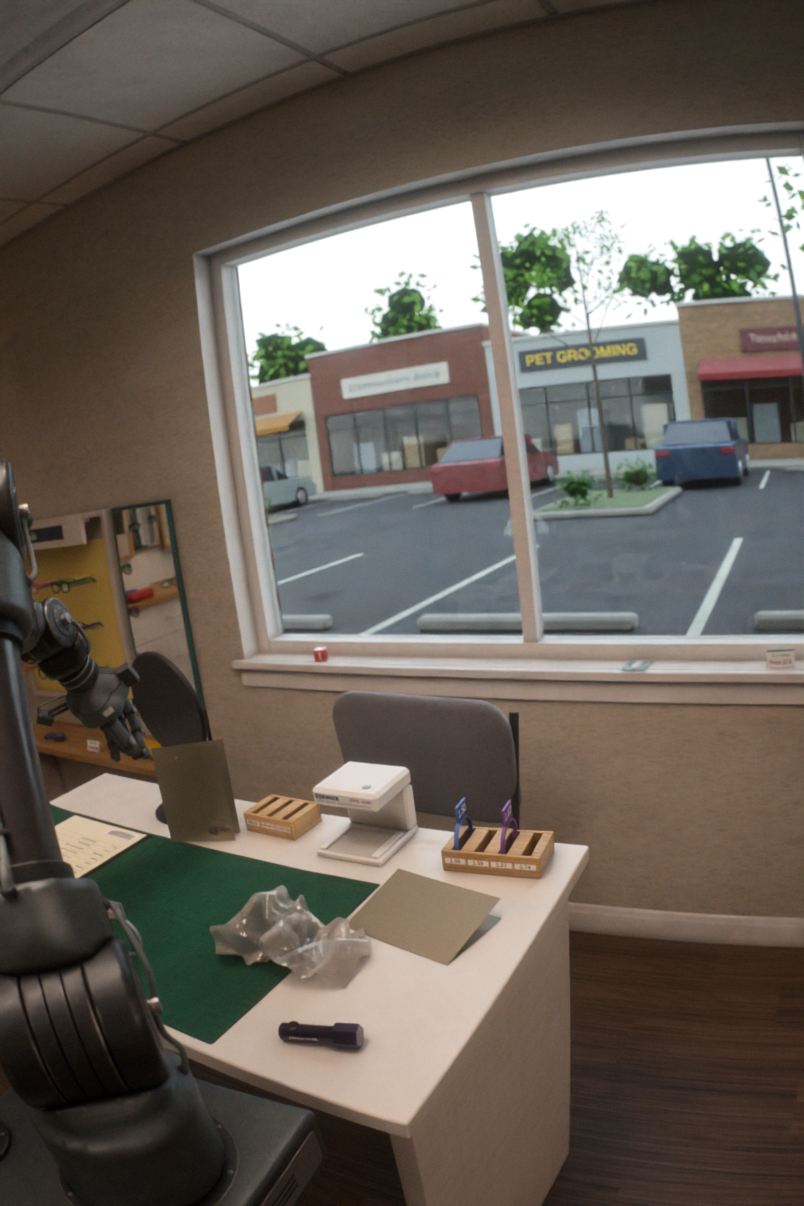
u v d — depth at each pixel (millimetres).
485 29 1593
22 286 2611
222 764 1322
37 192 2186
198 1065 1669
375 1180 1276
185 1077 539
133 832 1361
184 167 2141
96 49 1378
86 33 1290
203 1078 1620
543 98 1613
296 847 1276
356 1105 682
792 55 1295
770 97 1360
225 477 2368
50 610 966
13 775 544
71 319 2508
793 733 1706
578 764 1996
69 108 1650
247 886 1155
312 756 2409
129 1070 465
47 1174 509
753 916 1842
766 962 1760
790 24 1265
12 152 1809
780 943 1806
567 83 1574
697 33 1384
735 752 1787
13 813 529
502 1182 957
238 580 2423
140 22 1310
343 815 2408
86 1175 454
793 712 1697
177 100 1784
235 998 877
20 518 684
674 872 1930
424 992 865
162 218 2224
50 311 2556
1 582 607
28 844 523
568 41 1536
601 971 1891
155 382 2375
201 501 2387
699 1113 1311
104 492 2594
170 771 1296
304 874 1180
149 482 2478
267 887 1148
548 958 1078
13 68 1344
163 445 2414
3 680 581
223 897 1126
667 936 1965
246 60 1627
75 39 1301
